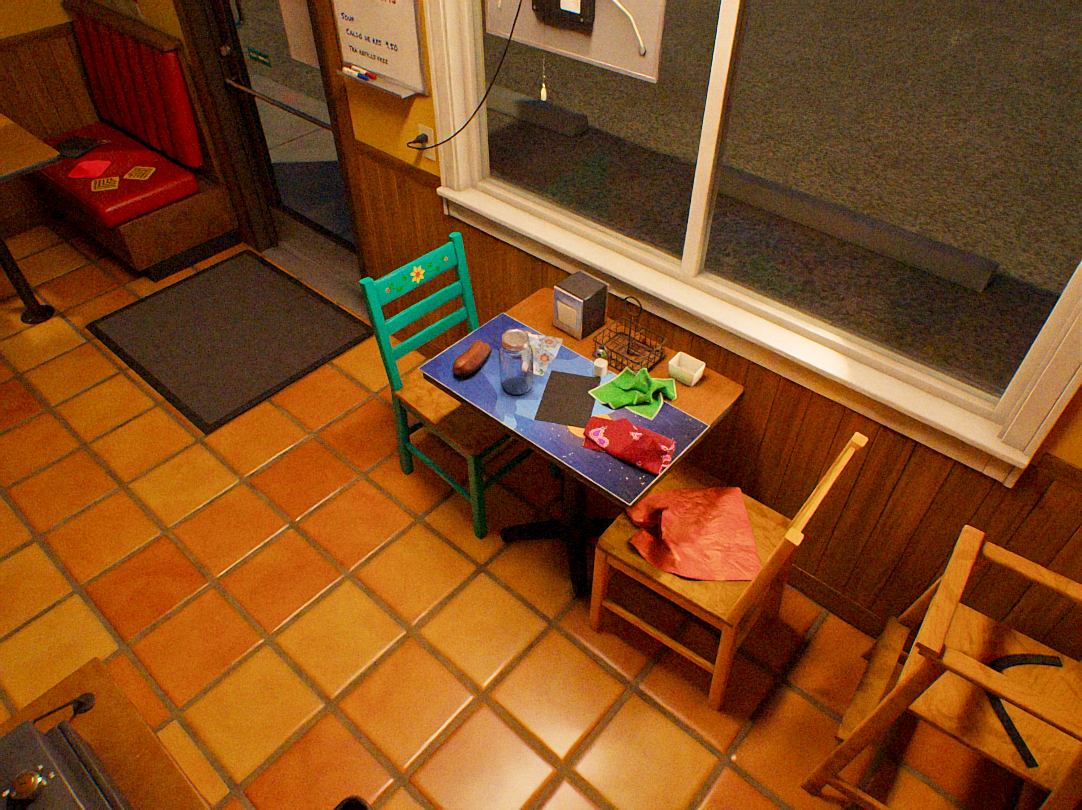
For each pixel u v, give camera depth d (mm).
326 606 2465
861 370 1907
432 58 2314
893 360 1893
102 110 4057
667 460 1910
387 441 3002
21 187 4065
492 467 2901
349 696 2246
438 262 2482
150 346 3432
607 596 2487
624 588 2508
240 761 2111
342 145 2932
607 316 2421
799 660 2321
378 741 2150
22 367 3341
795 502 2292
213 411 3122
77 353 3411
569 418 2023
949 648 1560
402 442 2732
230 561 2595
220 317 3587
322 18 2594
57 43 3884
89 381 3272
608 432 1956
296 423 3085
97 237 3876
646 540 2073
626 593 2494
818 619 2426
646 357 2116
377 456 2944
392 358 2477
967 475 1841
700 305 2110
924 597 1968
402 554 2612
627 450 1893
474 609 2454
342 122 2846
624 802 2028
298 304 3659
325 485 2839
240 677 2291
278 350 3407
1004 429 1713
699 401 2072
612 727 2175
